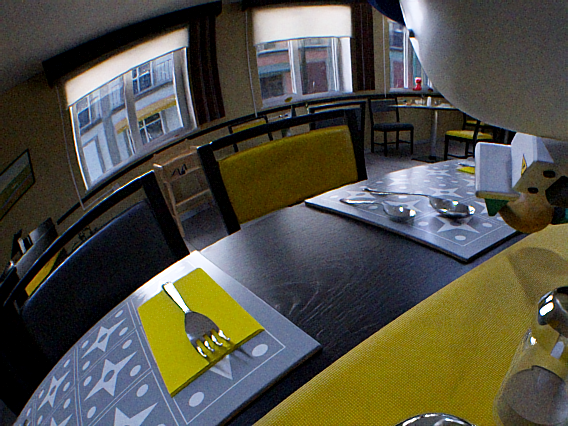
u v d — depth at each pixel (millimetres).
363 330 204
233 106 1818
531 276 241
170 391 169
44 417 161
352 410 167
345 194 354
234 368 181
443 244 263
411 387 175
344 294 227
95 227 1611
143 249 426
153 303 229
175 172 1949
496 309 214
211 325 197
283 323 203
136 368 186
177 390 171
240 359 185
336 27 1494
